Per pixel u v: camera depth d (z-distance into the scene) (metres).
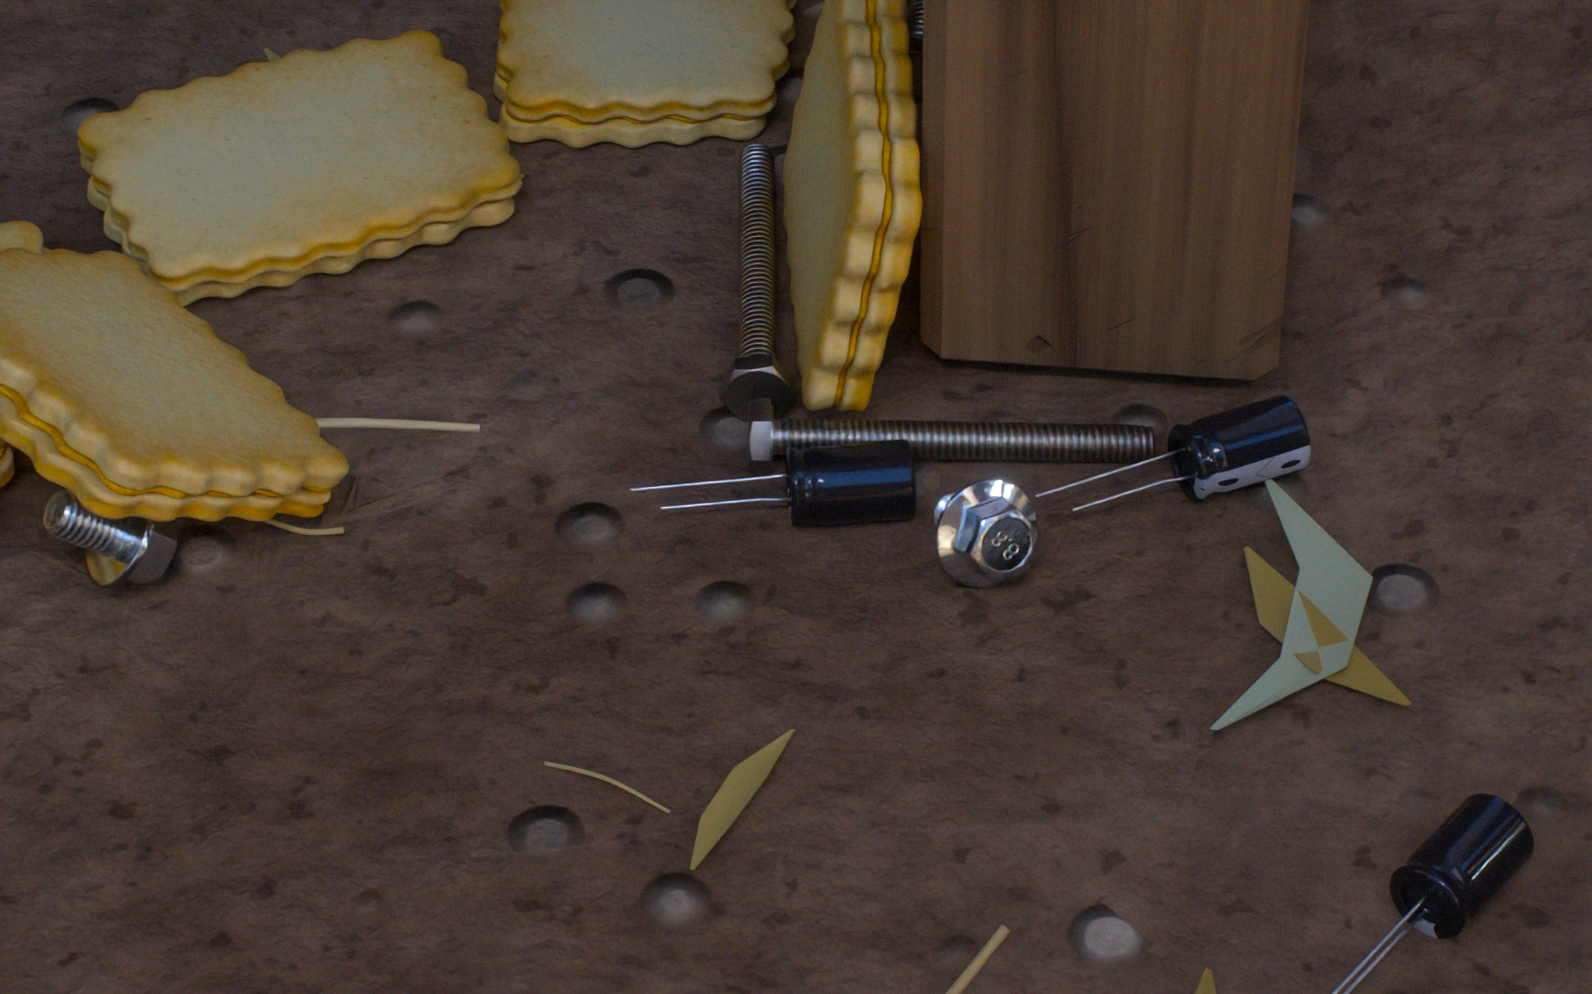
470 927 0.653
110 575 0.694
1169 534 0.711
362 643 0.695
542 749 0.678
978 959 0.646
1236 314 0.718
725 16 0.792
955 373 0.739
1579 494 0.716
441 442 0.729
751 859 0.662
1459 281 0.754
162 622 0.699
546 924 0.653
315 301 0.755
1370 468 0.721
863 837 0.665
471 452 0.727
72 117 0.792
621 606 0.701
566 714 0.684
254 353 0.745
